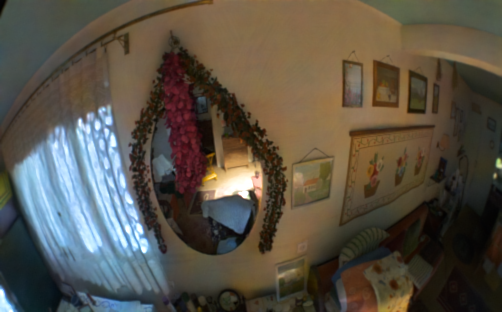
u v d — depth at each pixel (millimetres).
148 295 1108
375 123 1022
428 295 1135
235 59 745
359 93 917
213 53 715
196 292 1173
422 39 649
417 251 1366
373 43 834
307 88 857
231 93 731
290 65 802
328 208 1153
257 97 823
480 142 1434
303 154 973
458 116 1431
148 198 809
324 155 1006
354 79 882
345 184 1107
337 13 743
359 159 1072
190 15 632
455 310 672
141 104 708
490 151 1094
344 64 832
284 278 1241
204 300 1107
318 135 956
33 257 476
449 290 955
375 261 914
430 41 586
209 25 668
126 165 777
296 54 789
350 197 1156
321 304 1129
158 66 674
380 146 1087
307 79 841
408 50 829
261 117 859
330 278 1223
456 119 1423
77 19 346
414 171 1330
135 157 726
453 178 1381
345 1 720
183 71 618
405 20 688
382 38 831
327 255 1338
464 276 893
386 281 771
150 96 708
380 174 1180
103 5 401
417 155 1270
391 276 777
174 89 629
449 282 1040
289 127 905
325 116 928
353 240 1124
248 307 1225
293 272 1251
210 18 657
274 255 1185
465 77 1019
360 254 1136
